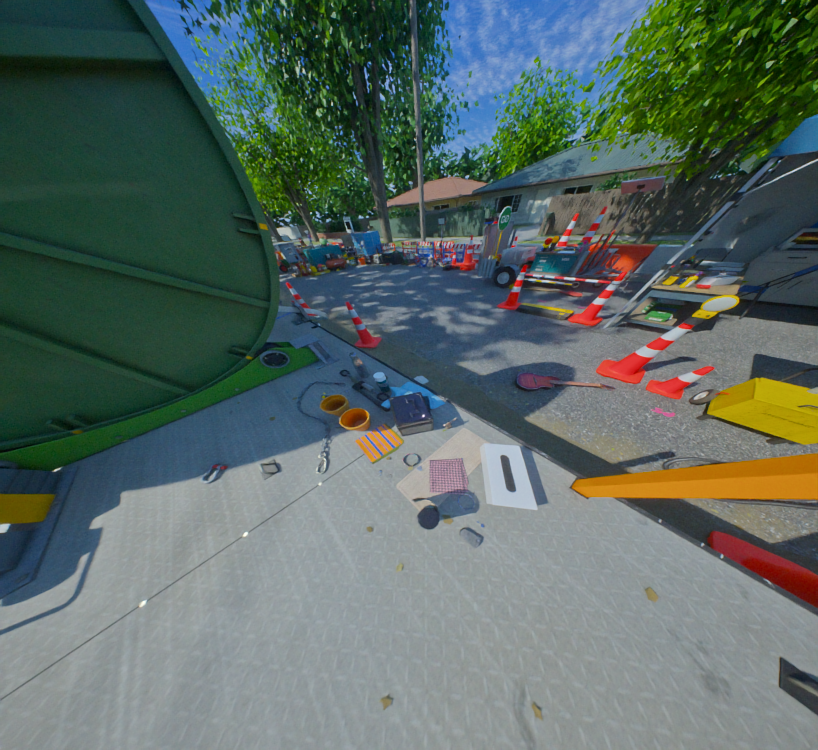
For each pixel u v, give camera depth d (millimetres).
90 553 679
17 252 607
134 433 1046
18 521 722
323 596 548
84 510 794
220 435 1023
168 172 671
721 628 450
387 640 481
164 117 608
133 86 555
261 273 998
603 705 396
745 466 318
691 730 370
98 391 920
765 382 1498
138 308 828
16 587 619
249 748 397
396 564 584
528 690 416
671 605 481
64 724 437
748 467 314
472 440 862
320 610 529
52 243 631
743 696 390
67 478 902
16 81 477
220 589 579
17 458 841
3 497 738
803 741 354
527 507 595
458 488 720
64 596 600
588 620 476
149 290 814
